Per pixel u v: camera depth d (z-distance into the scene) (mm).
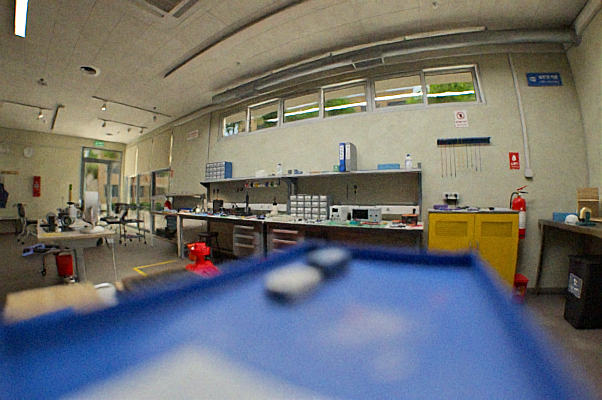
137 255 3378
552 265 1575
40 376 102
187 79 3023
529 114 1714
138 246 4038
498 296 258
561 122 1533
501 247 1533
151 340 207
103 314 208
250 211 3178
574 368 652
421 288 379
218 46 2265
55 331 154
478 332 214
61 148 4574
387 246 2482
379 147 2544
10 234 3240
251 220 2589
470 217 1678
